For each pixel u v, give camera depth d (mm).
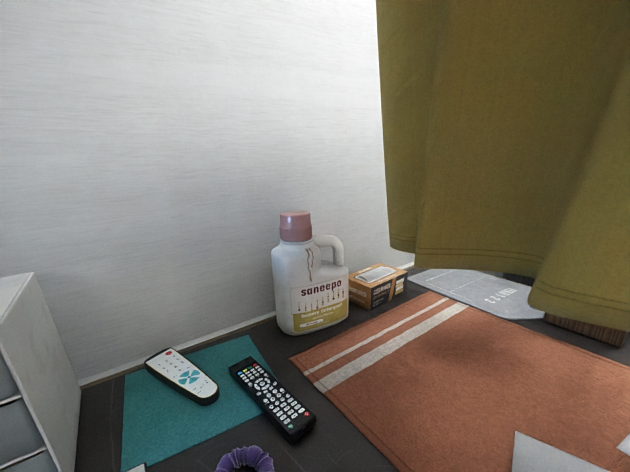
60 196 493
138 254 582
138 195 555
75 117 477
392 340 655
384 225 972
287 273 625
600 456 395
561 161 250
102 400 529
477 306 779
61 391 437
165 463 414
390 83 365
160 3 499
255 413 486
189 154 586
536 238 278
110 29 473
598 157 190
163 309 638
